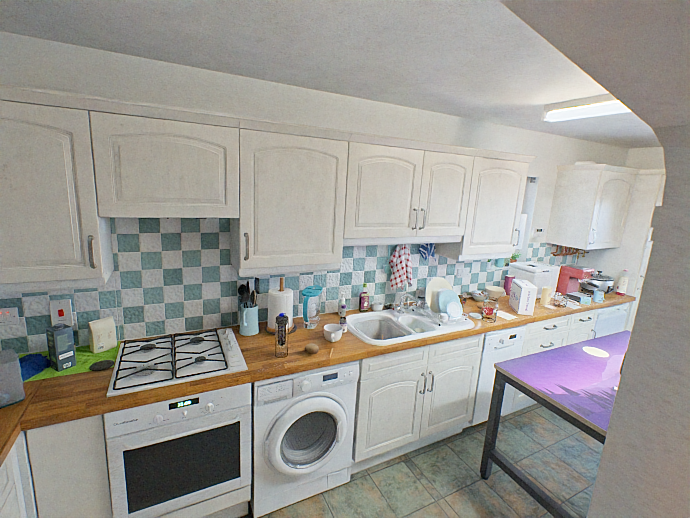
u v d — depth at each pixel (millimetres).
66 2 1175
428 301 2476
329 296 2467
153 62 1726
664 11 202
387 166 2101
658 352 398
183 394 1519
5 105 1290
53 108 1353
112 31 1400
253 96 1970
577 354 2281
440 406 2364
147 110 1475
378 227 2171
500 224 2673
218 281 2088
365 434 2100
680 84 266
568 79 1667
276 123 1718
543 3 220
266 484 1854
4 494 1176
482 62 1509
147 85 1734
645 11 206
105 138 1446
